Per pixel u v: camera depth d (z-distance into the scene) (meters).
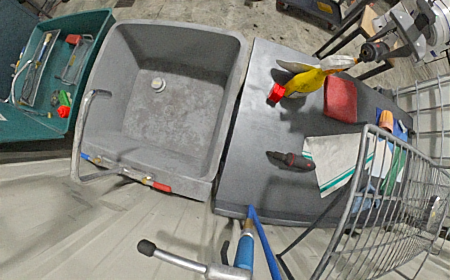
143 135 0.863
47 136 0.411
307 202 0.539
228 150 0.548
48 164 0.430
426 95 0.513
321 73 0.366
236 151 0.547
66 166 0.501
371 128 0.181
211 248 0.333
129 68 0.787
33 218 0.177
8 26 0.376
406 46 0.156
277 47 0.564
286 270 0.266
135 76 0.864
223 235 0.437
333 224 0.456
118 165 0.498
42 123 0.508
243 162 0.545
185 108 0.871
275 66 0.561
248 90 0.556
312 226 0.256
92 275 0.152
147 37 0.671
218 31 0.566
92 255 0.198
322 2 1.349
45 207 0.234
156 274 0.220
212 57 0.755
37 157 0.423
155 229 0.375
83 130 0.278
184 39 0.651
